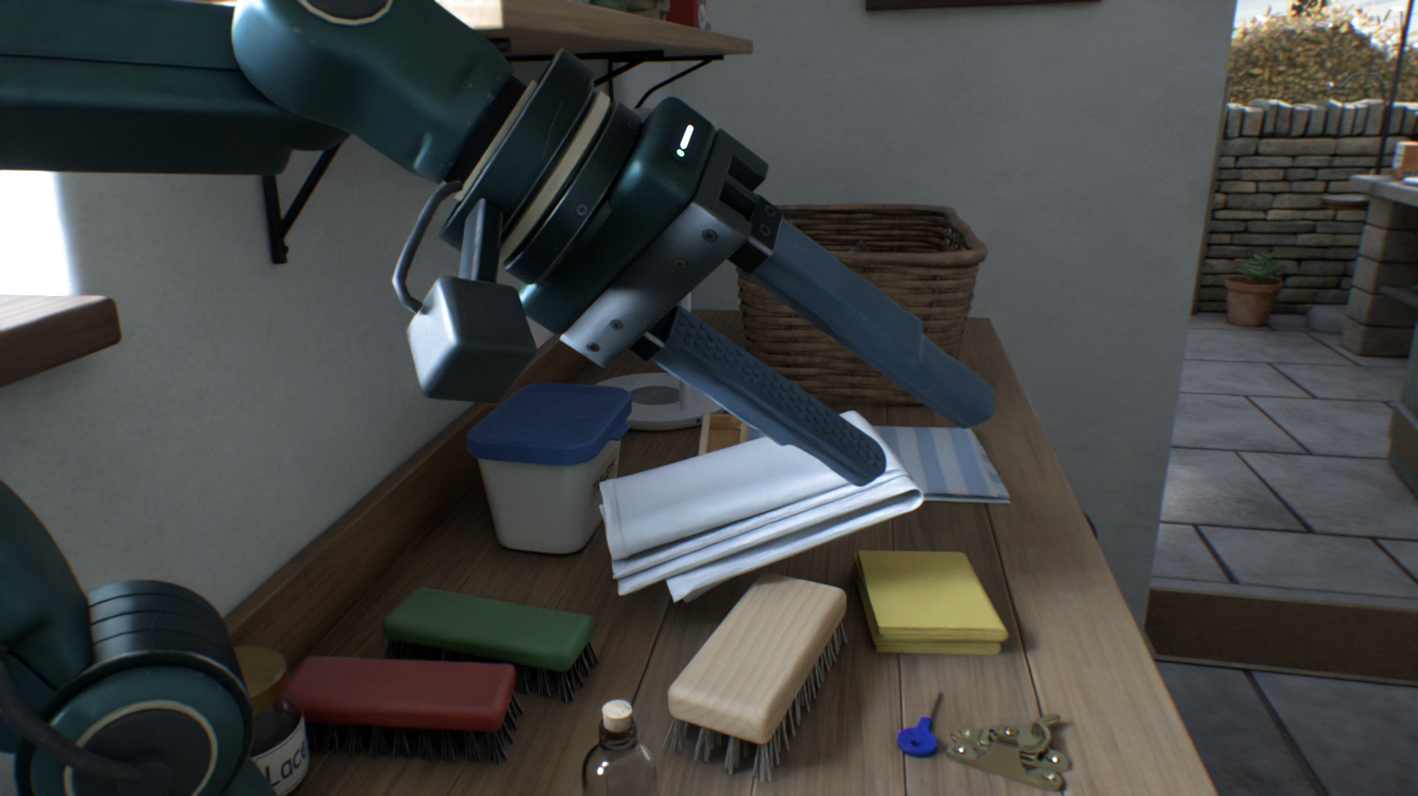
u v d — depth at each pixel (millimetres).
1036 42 1911
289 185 714
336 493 800
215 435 644
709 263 289
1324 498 2999
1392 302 4288
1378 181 4170
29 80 264
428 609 715
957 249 1355
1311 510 2923
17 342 459
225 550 660
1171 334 2011
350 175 799
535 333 1279
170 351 598
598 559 865
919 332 315
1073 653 709
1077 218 1988
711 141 292
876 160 2046
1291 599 2443
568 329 326
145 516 583
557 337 1329
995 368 1373
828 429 353
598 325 321
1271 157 4930
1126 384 2061
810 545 711
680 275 295
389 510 850
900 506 713
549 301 317
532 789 589
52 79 266
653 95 1920
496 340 237
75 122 276
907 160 2032
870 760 605
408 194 903
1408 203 3919
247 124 297
